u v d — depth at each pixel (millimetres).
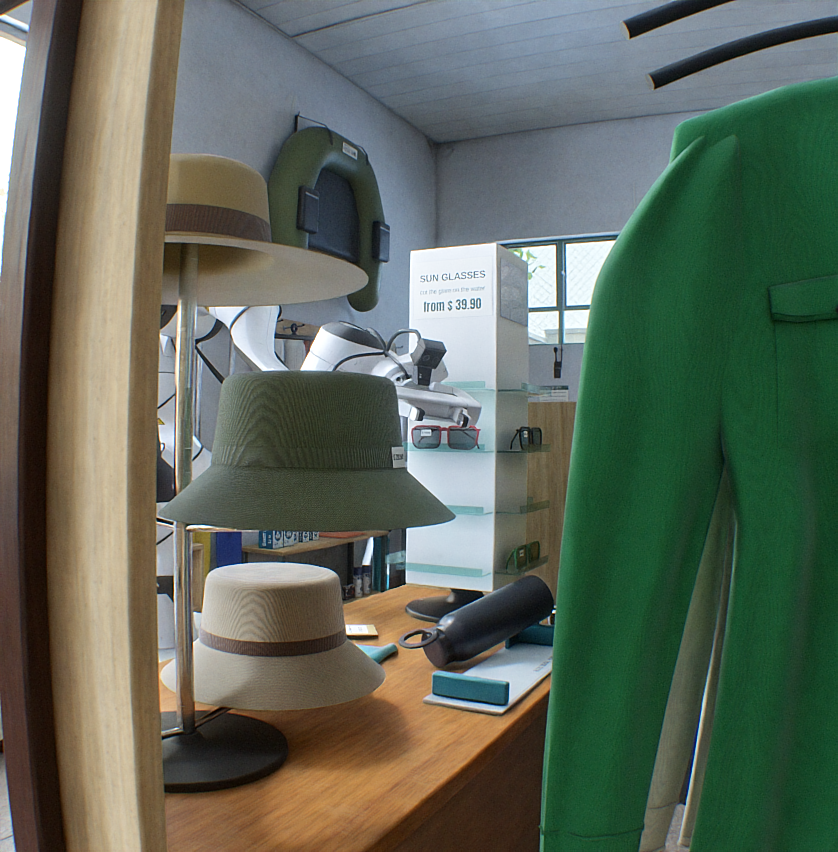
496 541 1444
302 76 4544
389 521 634
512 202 5887
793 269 516
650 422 513
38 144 423
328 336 1337
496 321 1446
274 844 611
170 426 1536
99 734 413
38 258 425
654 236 517
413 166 5835
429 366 1285
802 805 513
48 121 426
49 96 425
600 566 516
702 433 509
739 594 503
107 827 411
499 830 902
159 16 411
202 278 916
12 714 420
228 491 646
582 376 521
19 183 429
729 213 509
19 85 450
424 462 1505
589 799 501
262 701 819
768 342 508
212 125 3854
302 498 629
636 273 516
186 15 3638
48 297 433
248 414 671
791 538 499
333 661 889
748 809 500
